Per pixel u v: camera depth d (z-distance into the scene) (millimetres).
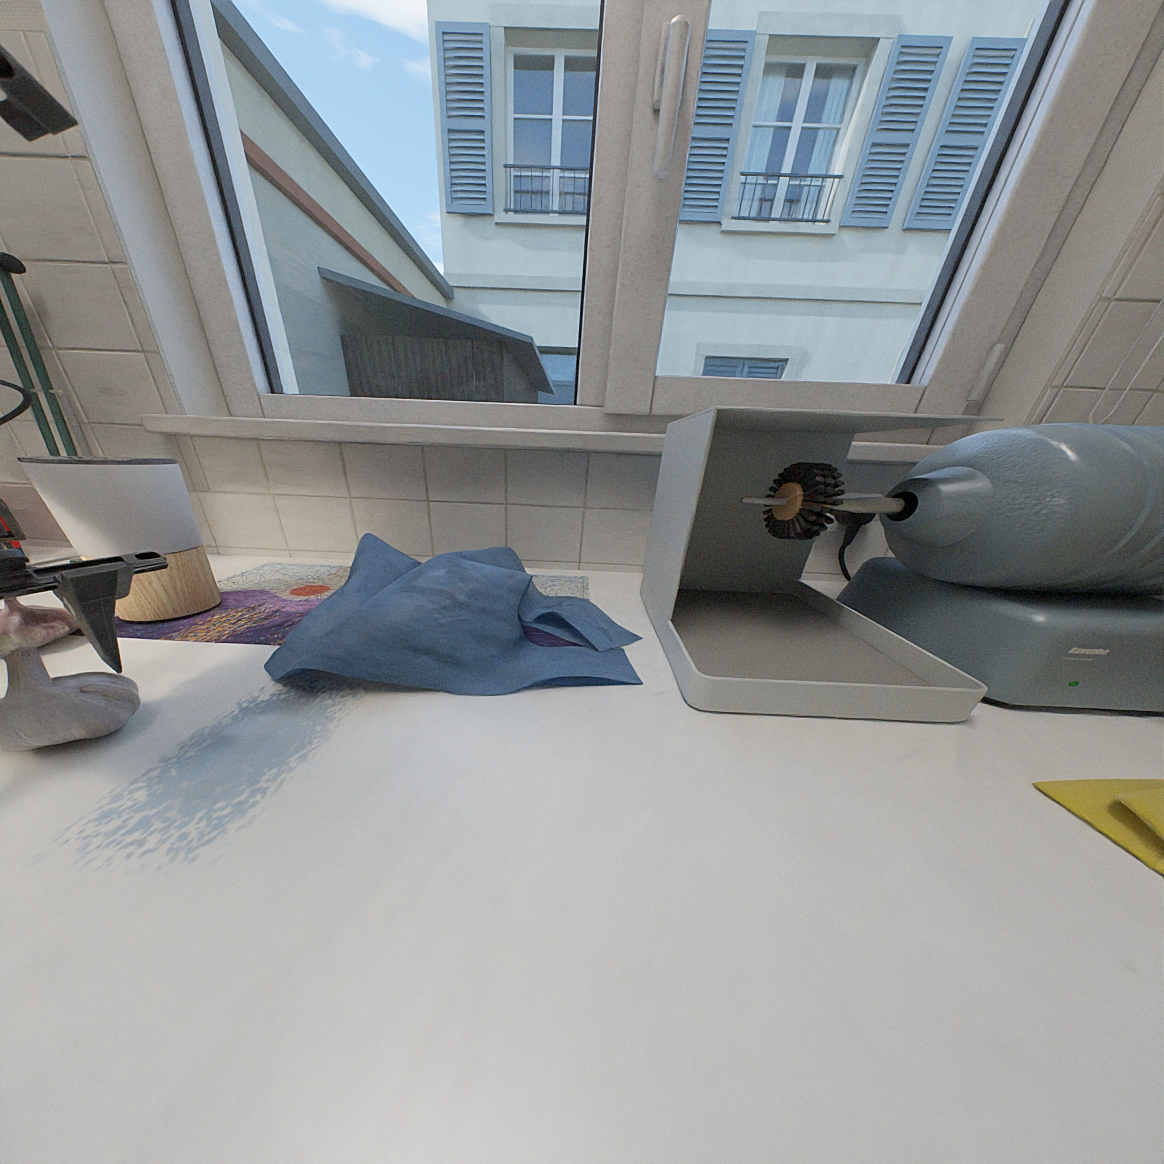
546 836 178
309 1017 119
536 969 132
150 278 462
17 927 138
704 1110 105
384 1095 105
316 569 546
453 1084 107
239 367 547
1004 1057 116
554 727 250
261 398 564
